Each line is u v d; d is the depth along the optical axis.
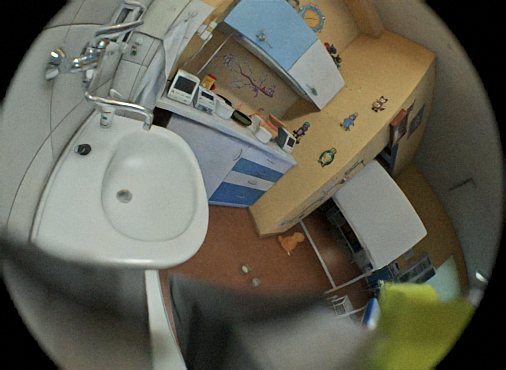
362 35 0.896
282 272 1.592
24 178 0.073
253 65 1.153
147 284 0.200
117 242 0.252
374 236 1.396
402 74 0.677
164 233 0.441
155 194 0.553
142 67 0.487
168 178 0.606
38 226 0.113
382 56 0.790
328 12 0.726
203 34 0.548
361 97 1.041
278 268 1.601
